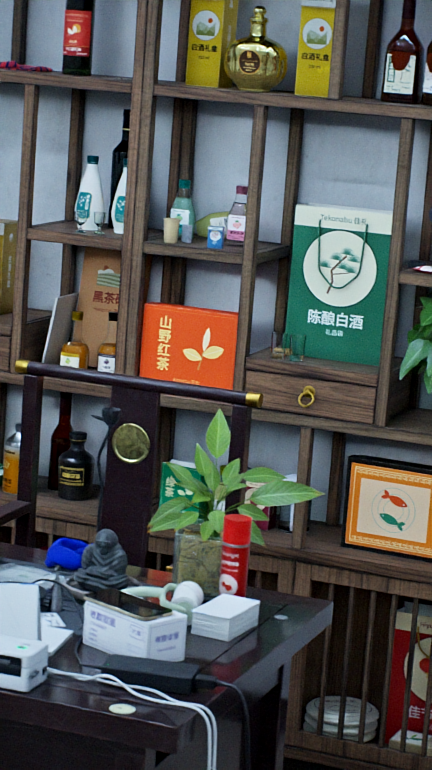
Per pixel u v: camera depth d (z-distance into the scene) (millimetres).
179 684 3241
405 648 4878
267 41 4700
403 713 4739
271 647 3522
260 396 4331
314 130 4923
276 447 5083
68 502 5059
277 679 3797
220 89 4687
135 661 3300
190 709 3179
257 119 4646
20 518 4574
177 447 5183
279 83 4938
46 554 4010
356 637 5054
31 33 5161
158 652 3371
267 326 5043
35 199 5226
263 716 3833
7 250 5094
